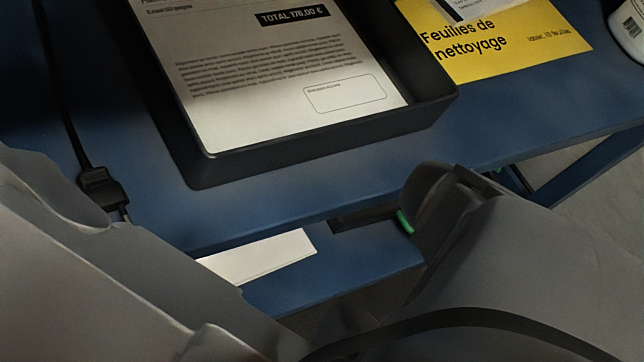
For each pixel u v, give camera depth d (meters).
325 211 0.507
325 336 0.208
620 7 0.728
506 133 0.604
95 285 0.082
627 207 0.953
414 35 0.571
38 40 0.527
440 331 0.073
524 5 0.714
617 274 0.088
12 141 0.470
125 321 0.081
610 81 0.689
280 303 0.806
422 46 0.566
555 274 0.082
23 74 0.505
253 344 0.083
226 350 0.083
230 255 0.820
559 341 0.060
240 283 0.804
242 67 0.557
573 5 0.752
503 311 0.069
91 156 0.479
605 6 0.768
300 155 0.505
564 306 0.077
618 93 0.681
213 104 0.526
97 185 0.452
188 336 0.078
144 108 0.516
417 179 0.197
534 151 0.609
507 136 0.603
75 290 0.083
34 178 0.100
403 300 1.002
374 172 0.538
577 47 0.703
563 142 0.625
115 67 0.531
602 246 0.101
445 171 0.186
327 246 0.869
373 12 0.609
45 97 0.498
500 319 0.064
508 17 0.694
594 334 0.073
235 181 0.499
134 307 0.080
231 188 0.494
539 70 0.669
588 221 1.014
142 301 0.080
